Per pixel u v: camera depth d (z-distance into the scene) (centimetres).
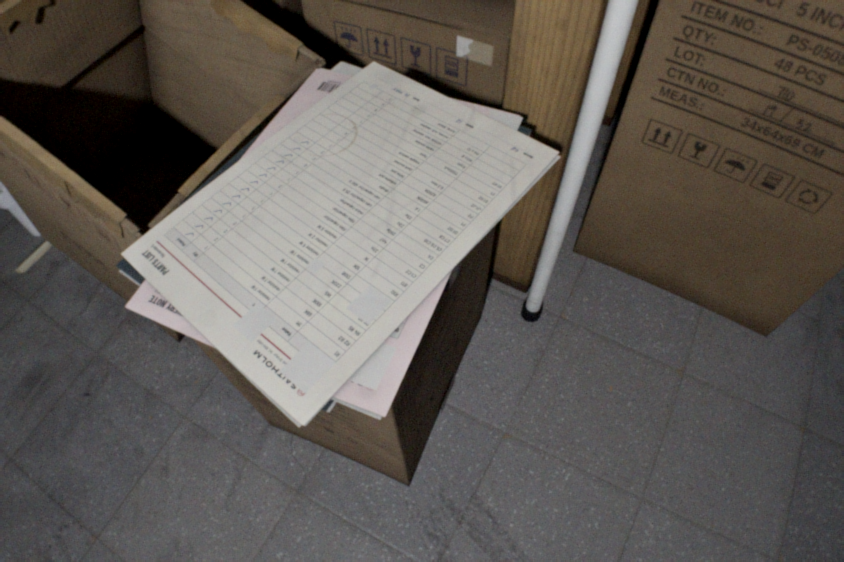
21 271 82.9
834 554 58.7
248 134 47.0
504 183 41.3
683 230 68.9
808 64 44.0
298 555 60.7
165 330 74.6
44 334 76.8
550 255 63.5
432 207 40.1
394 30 67.6
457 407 70.9
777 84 47.2
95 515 62.5
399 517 63.3
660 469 65.7
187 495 64.3
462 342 67.5
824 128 47.8
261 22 51.4
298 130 45.0
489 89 68.1
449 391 70.4
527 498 64.3
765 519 61.5
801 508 62.0
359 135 44.5
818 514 61.4
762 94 48.8
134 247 38.3
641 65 53.5
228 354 33.6
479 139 44.0
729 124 53.5
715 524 61.6
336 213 40.0
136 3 57.2
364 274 36.9
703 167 59.6
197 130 77.1
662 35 49.6
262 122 48.2
